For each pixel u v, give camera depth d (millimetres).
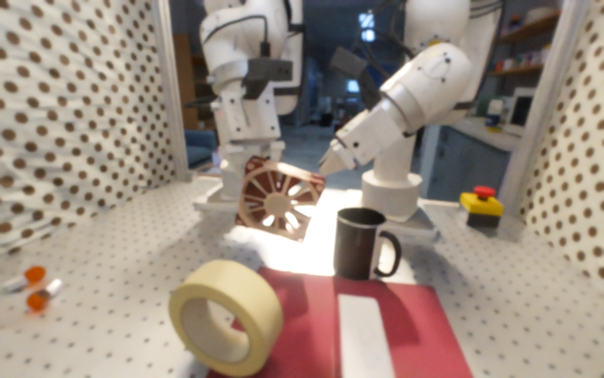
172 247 502
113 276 417
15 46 435
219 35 361
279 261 469
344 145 386
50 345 305
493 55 492
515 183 653
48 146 497
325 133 7446
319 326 339
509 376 292
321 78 10085
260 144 407
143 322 339
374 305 264
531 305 391
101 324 334
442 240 557
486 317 367
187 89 3610
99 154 596
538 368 300
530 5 2376
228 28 356
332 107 11057
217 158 2441
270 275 428
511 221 655
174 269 438
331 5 5231
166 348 307
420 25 357
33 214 485
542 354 317
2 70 423
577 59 534
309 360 296
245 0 362
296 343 315
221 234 547
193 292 250
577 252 485
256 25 346
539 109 591
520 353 317
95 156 587
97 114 581
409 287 413
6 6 420
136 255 470
